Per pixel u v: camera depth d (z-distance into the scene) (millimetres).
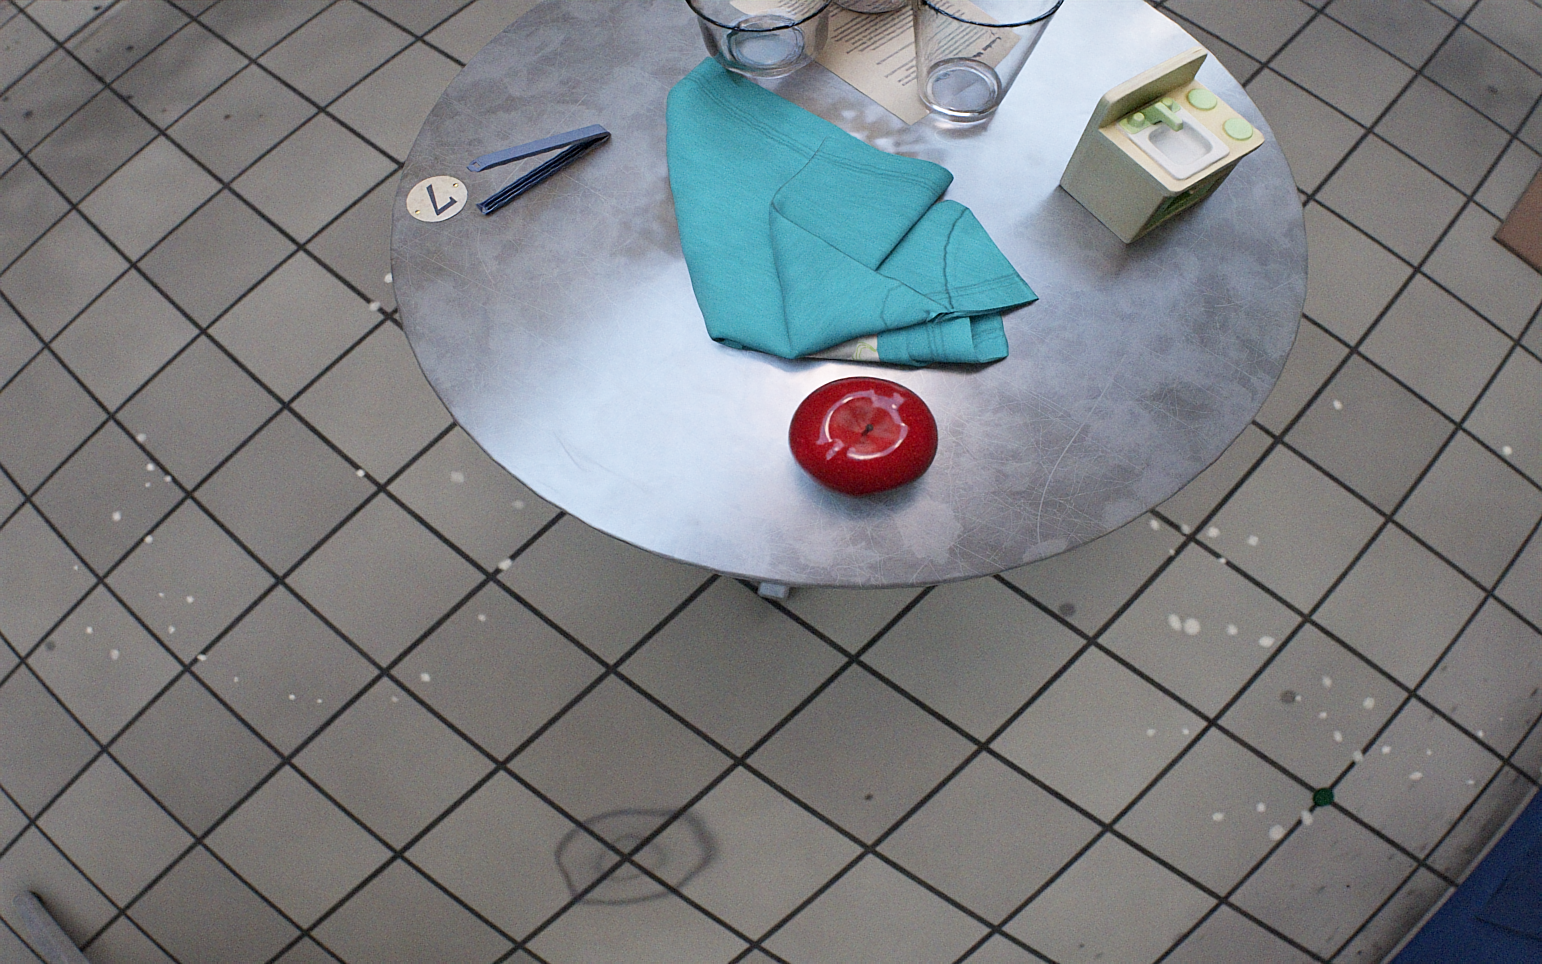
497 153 667
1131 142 618
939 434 660
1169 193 611
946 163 719
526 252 702
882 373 673
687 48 752
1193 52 598
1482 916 1070
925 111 731
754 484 652
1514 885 1072
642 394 671
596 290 693
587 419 666
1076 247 698
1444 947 1083
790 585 640
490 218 711
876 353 657
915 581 633
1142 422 660
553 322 686
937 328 654
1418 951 1121
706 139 705
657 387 672
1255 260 694
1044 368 672
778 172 698
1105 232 701
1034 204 708
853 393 590
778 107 731
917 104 733
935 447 596
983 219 705
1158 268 693
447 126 735
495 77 748
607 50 753
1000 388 669
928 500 647
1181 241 699
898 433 583
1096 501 645
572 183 718
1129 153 615
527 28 762
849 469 580
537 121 734
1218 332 678
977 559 636
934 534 641
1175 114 620
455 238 707
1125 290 688
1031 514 644
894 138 725
